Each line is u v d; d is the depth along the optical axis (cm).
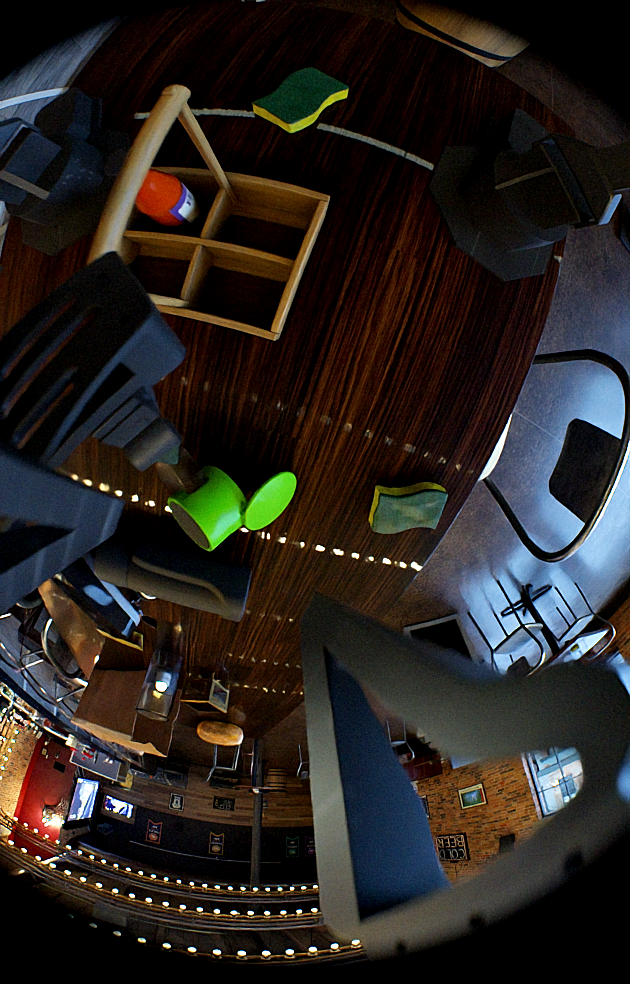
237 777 763.2
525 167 12.0
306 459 39.3
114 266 6.0
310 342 32.3
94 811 397.2
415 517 40.7
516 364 32.2
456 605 197.5
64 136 10.1
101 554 38.9
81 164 14.4
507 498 150.7
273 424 37.0
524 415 126.3
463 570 178.1
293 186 18.5
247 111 16.6
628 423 29.5
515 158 12.0
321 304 30.2
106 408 7.4
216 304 29.3
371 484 41.1
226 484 34.0
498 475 143.3
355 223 25.3
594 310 92.4
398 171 21.2
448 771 391.3
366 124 17.6
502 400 34.8
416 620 203.4
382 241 26.2
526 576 188.0
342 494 41.8
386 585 51.1
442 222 24.2
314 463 39.6
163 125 6.9
